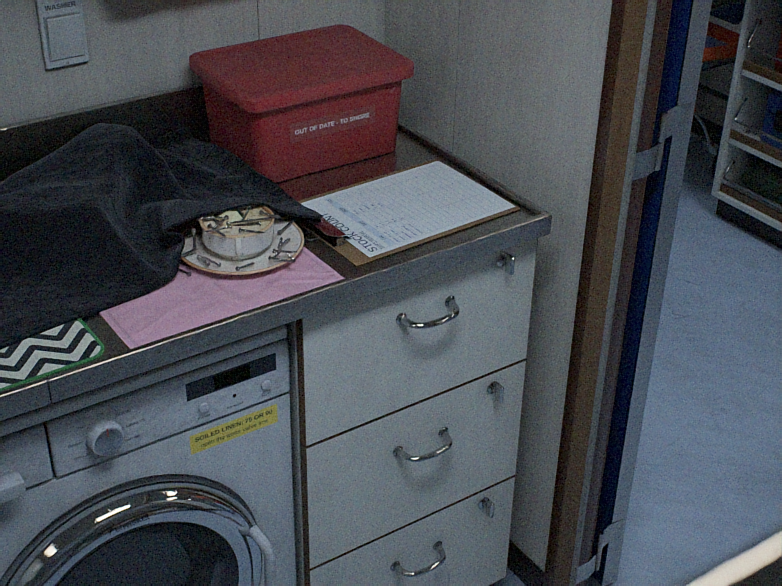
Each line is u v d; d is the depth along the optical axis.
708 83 4.332
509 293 1.993
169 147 2.127
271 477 1.908
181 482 1.783
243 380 1.771
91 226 1.758
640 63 1.765
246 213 1.802
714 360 3.195
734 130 3.711
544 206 2.065
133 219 1.894
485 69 2.094
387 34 2.329
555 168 2.009
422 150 2.144
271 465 1.895
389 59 2.072
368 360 1.873
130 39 2.037
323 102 1.989
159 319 1.658
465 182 2.029
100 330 1.634
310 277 1.761
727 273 3.586
